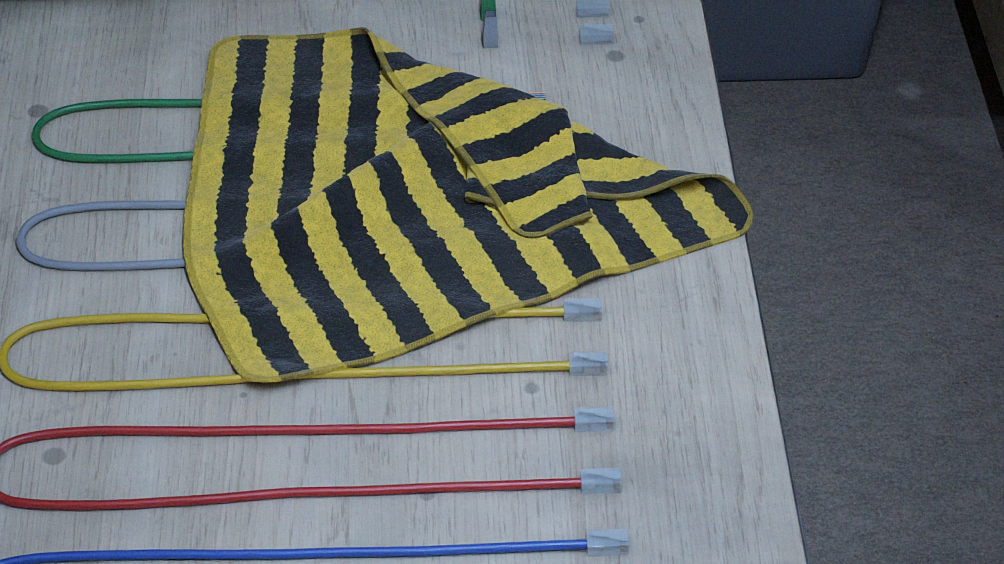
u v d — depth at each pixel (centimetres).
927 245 248.2
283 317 134.2
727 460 127.4
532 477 126.4
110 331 134.2
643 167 144.2
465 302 135.4
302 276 137.4
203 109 148.1
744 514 124.6
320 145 145.4
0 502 124.7
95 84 150.7
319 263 138.0
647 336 134.3
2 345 132.7
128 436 128.3
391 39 154.4
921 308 241.1
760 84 267.8
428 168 143.4
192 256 137.9
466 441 128.3
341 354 132.5
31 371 131.9
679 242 139.9
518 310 135.0
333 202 139.2
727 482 126.2
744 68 266.3
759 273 244.8
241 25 155.4
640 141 147.0
